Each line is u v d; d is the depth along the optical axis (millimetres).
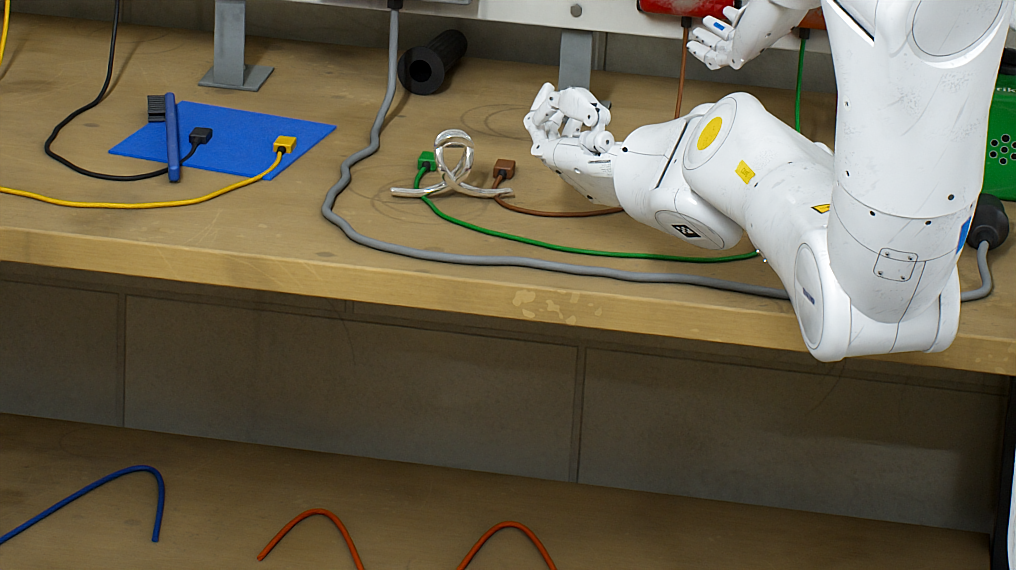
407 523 2934
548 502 2996
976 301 2381
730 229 2231
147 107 2754
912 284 1838
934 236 1805
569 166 2362
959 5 1731
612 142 2340
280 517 2933
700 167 2175
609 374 3025
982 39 1756
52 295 3115
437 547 2887
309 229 2465
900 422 2982
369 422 3089
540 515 2966
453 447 3080
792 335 2338
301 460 3063
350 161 2615
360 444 3098
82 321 3117
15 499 2943
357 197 2546
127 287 3097
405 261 2405
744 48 2517
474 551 2872
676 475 3043
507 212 2528
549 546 2901
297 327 3074
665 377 3015
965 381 2958
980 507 2992
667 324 2355
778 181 2070
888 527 2978
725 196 2138
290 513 2943
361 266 2390
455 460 3083
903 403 2976
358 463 3063
